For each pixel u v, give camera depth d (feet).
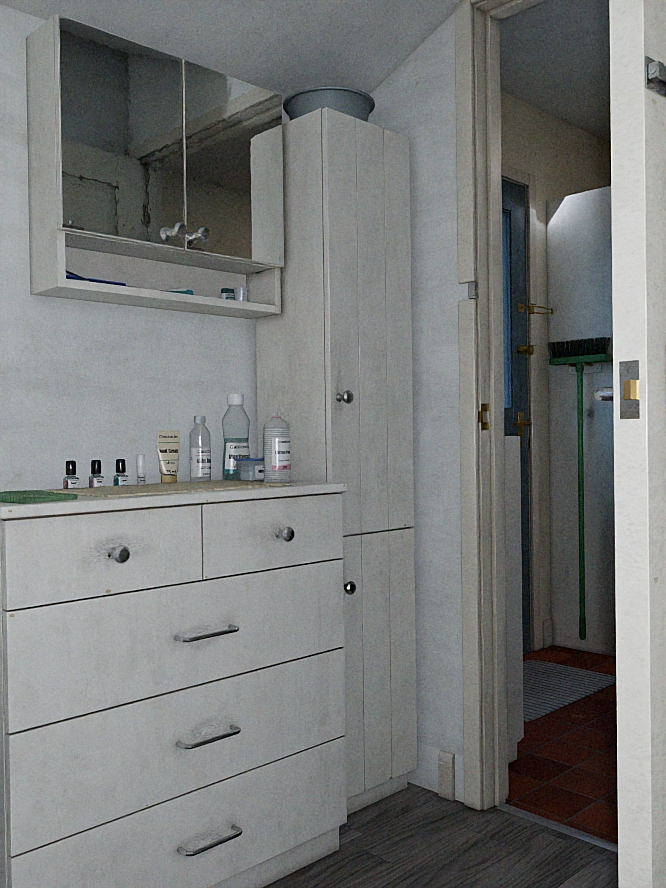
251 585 5.637
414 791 7.365
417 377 7.415
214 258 6.513
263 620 5.709
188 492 5.384
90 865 4.808
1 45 5.765
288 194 6.920
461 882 5.859
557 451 12.267
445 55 7.133
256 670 5.675
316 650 6.054
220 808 5.452
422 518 7.402
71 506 4.704
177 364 6.760
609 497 11.694
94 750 4.828
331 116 6.630
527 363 11.992
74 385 6.136
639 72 2.776
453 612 7.173
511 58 10.556
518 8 6.859
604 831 6.581
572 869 6.013
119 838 4.939
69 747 4.720
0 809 4.562
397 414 7.172
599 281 11.747
